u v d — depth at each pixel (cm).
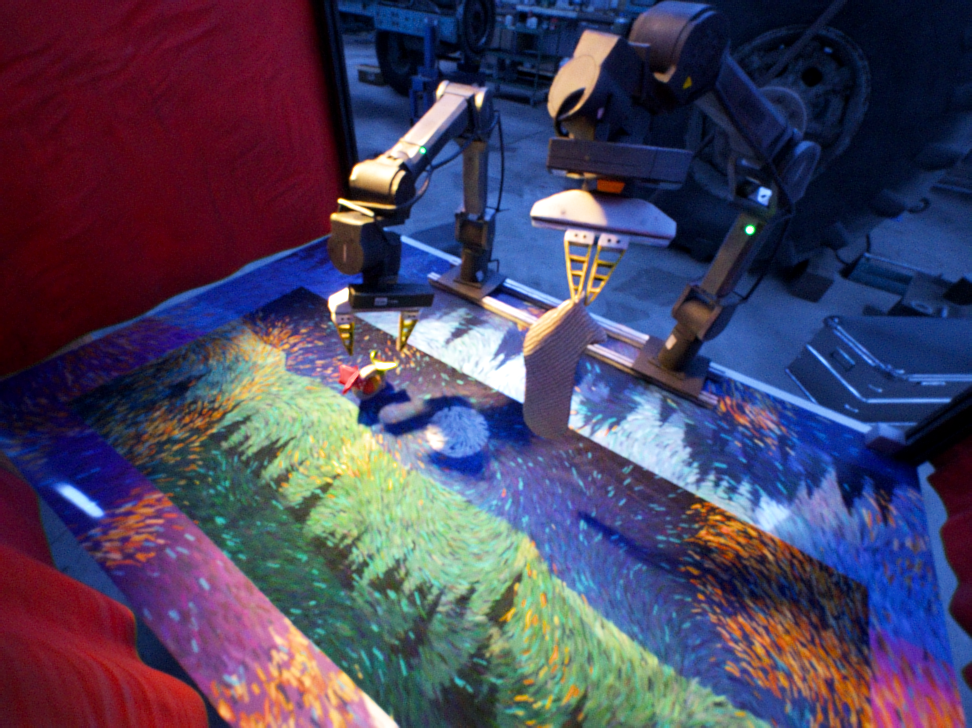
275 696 44.8
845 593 56.9
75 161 70.2
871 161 215.9
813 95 225.1
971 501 64.0
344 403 74.7
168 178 81.8
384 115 518.9
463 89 67.0
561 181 394.4
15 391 71.7
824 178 231.4
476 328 93.3
